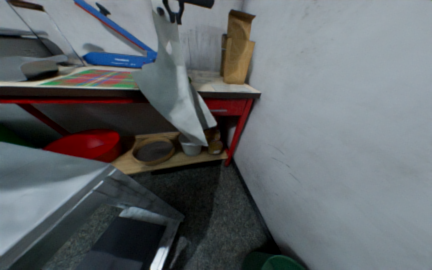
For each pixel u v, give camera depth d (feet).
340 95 0.953
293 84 1.342
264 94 1.850
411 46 0.635
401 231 0.758
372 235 0.893
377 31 0.734
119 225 1.695
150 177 3.142
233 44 1.482
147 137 3.465
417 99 0.641
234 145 2.792
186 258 2.021
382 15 0.708
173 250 2.081
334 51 0.949
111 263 1.405
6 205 0.357
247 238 2.337
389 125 0.743
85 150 2.847
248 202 2.909
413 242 0.721
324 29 0.991
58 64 1.649
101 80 1.291
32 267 0.345
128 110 3.022
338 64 0.937
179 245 2.142
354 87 0.869
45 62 1.168
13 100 1.057
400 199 0.744
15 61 1.123
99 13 1.518
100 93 1.145
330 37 0.960
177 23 0.913
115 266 1.390
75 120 2.858
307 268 1.536
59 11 1.639
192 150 2.881
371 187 0.860
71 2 1.610
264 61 1.741
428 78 0.604
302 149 1.353
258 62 1.876
